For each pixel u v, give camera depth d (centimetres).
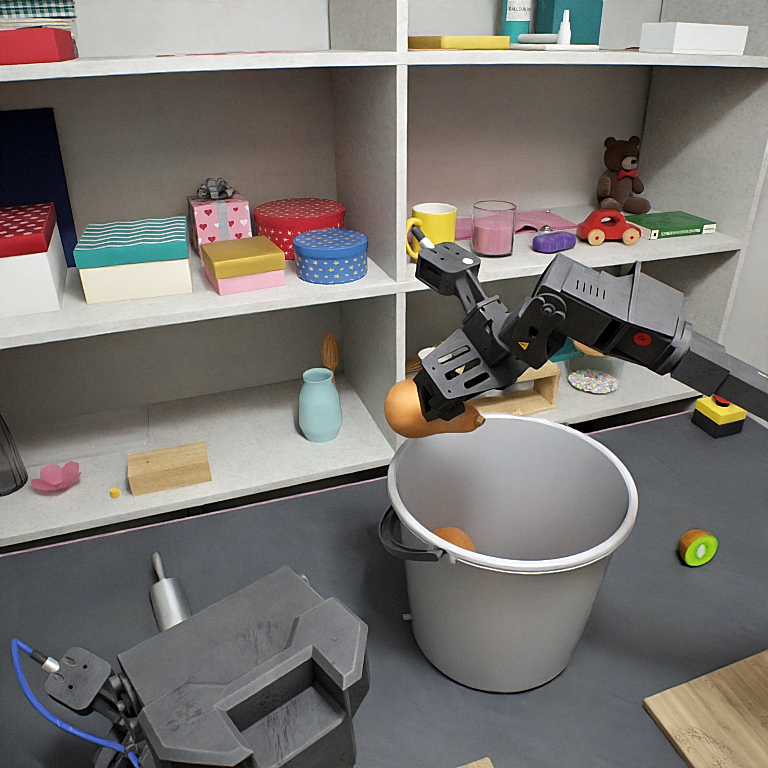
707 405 121.8
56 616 84.1
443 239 110.6
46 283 94.0
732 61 107.7
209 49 112.6
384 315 114.7
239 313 98.5
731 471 111.9
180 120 116.4
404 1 85.8
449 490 85.9
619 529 63.6
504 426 83.4
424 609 72.4
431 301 153.1
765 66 110.5
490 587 63.0
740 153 124.9
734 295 134.7
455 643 70.8
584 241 126.9
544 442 82.4
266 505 104.9
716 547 91.0
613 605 85.7
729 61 107.5
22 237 89.7
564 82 138.8
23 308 94.3
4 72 73.8
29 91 105.9
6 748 67.5
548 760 66.9
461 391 54.8
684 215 137.6
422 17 122.5
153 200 121.3
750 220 126.4
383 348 118.7
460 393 54.7
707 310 140.8
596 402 139.7
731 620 82.9
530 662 70.2
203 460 113.7
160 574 87.1
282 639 27.5
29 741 68.3
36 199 110.2
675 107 138.7
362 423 132.7
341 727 25.3
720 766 64.3
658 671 76.3
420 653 79.3
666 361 47.6
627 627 82.4
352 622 27.6
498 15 127.2
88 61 76.4
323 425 123.5
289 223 113.0
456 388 54.8
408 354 157.8
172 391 140.8
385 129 98.2
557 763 66.5
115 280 98.0
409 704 73.1
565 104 141.3
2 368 125.7
